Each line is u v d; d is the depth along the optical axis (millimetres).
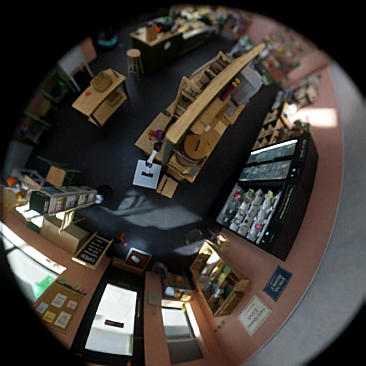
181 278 2742
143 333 1130
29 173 1239
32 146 1174
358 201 757
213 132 1890
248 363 822
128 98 1739
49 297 671
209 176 2962
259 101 3395
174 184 2418
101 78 1066
